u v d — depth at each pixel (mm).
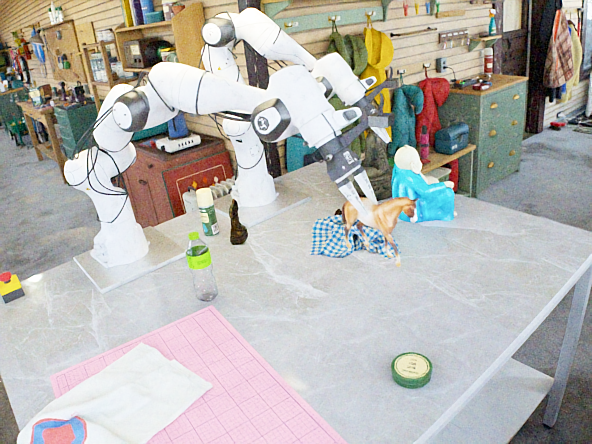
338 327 1136
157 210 3370
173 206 2911
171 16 2825
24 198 5029
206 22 1491
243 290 1328
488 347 1008
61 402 968
